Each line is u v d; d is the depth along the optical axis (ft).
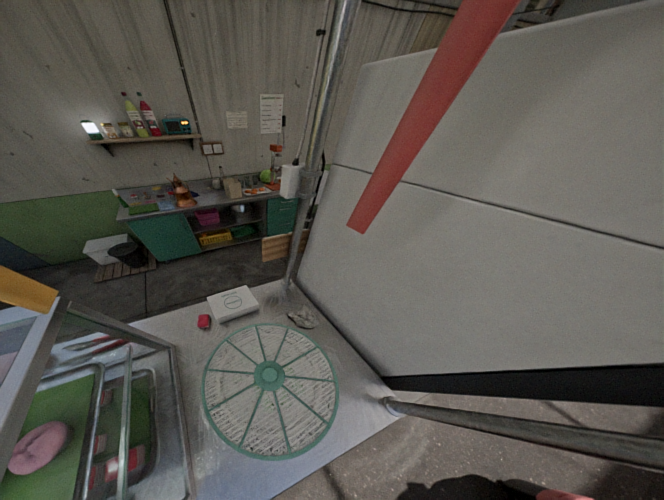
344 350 1.962
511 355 0.873
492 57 0.601
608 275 0.576
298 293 2.586
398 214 1.073
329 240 1.738
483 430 0.910
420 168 0.891
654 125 0.446
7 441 0.522
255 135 5.978
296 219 1.673
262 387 1.392
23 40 3.346
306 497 2.728
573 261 0.622
